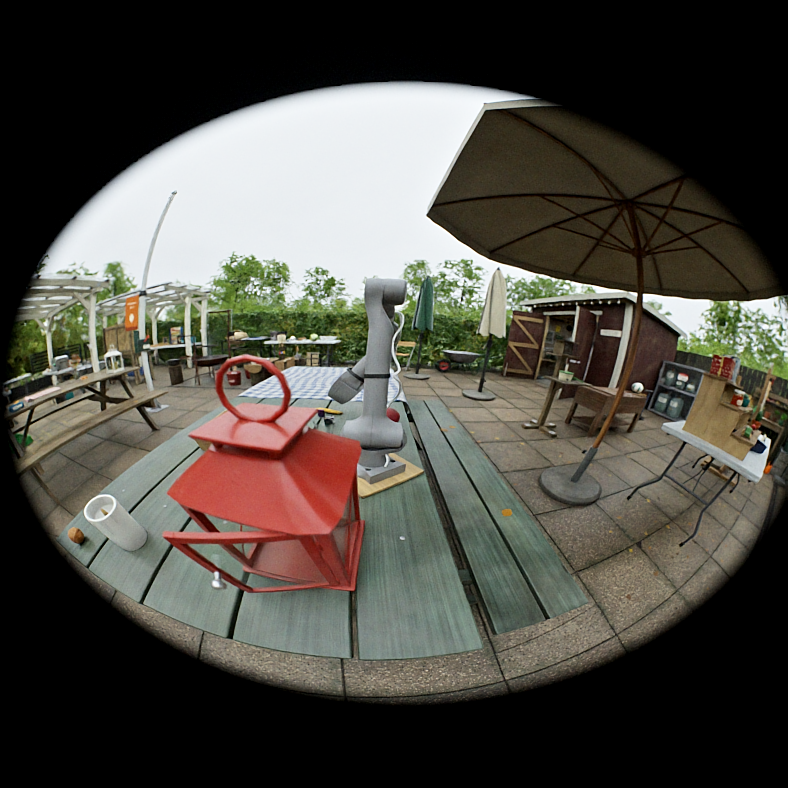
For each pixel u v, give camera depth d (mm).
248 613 113
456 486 824
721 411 531
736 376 551
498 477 885
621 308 2713
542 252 1466
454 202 887
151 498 253
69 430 545
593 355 3508
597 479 1372
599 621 260
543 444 1995
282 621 117
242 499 127
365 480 443
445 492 786
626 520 878
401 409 901
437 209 974
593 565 618
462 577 426
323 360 5675
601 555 667
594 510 1037
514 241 1393
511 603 300
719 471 992
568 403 3497
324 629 119
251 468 141
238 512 121
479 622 421
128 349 2522
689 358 2715
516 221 1072
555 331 5547
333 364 5544
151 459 364
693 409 716
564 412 3000
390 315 543
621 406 2035
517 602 300
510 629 214
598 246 1159
